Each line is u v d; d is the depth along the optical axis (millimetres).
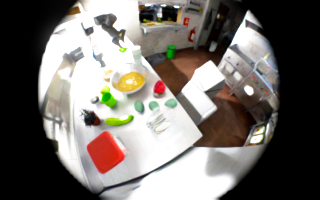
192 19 1732
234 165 86
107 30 361
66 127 248
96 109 465
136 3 960
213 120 1328
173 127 438
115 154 246
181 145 381
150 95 549
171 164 301
